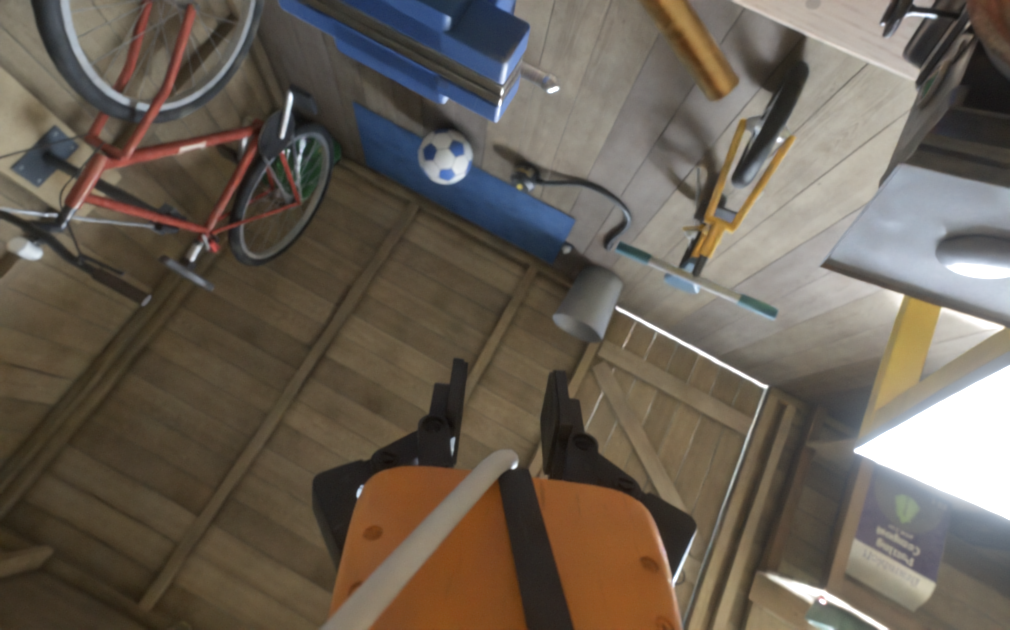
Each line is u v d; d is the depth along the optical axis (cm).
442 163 231.7
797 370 276.4
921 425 65.7
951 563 290.6
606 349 304.9
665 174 199.7
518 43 29.2
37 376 249.2
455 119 234.9
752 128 141.6
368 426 285.2
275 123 203.6
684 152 185.9
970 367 57.0
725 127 169.0
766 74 148.1
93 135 152.1
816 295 217.9
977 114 21.8
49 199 203.8
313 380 289.6
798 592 263.5
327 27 33.7
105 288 257.0
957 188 20.6
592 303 275.4
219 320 294.8
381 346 297.5
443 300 307.7
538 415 293.7
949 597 286.0
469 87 31.8
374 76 237.7
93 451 272.8
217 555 264.0
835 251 26.1
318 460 278.7
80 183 150.3
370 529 18.0
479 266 315.2
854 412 285.3
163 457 274.0
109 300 263.2
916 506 262.4
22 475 263.7
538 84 40.6
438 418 23.7
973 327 193.5
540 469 286.0
